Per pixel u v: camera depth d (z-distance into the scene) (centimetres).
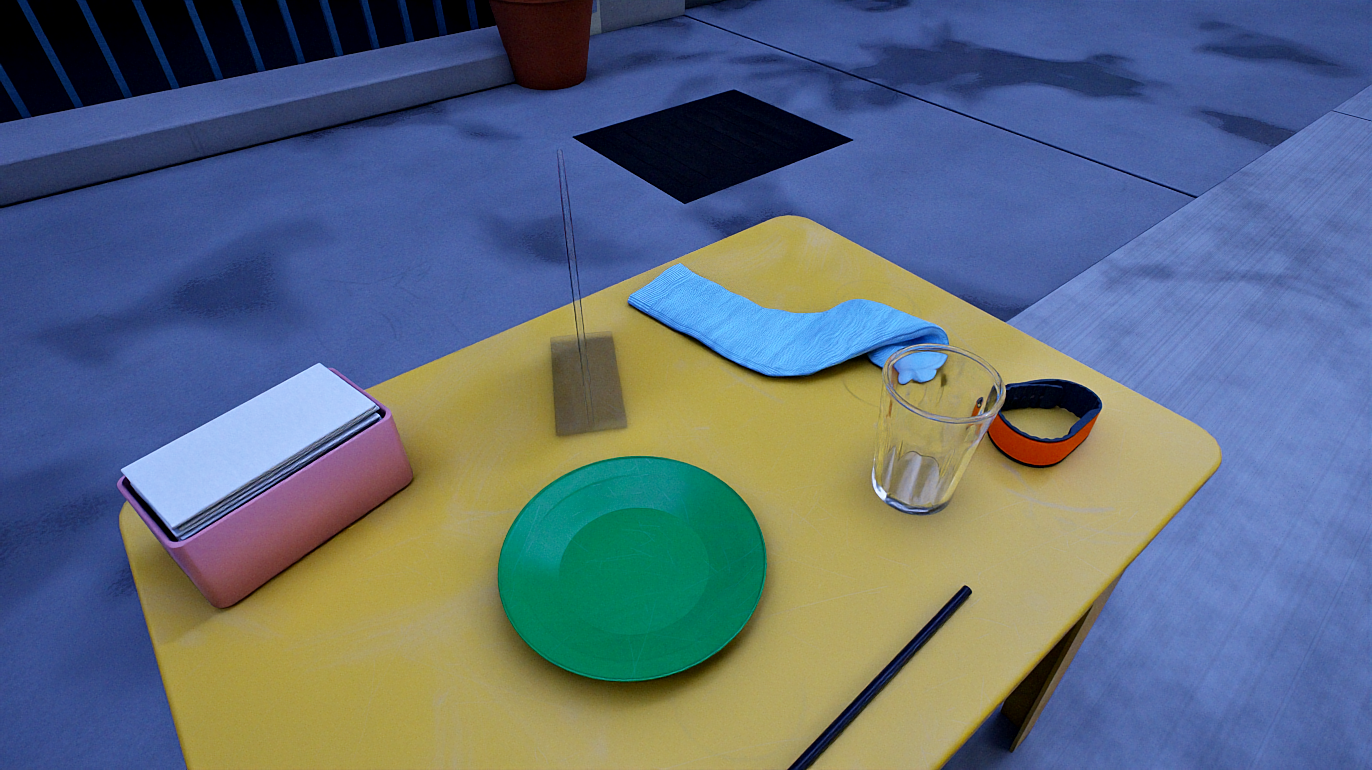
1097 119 215.6
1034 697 77.5
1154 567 98.1
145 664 87.1
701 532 44.5
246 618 40.7
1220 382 126.7
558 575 42.3
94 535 101.1
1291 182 185.0
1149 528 45.7
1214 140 204.6
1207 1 315.9
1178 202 176.7
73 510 104.4
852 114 217.4
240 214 169.6
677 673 38.4
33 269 151.5
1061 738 81.1
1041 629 40.5
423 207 172.6
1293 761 79.4
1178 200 177.5
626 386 55.5
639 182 183.1
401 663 38.8
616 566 42.8
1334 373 128.7
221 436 41.6
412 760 35.1
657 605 40.8
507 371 56.8
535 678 38.2
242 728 36.2
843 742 35.8
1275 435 117.0
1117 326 138.7
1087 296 146.2
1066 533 45.4
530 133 205.5
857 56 257.7
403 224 166.5
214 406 120.8
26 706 83.2
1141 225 168.2
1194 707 83.8
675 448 50.7
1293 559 99.2
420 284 148.2
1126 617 92.4
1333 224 168.8
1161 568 98.0
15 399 121.8
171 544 37.2
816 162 192.4
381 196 176.7
